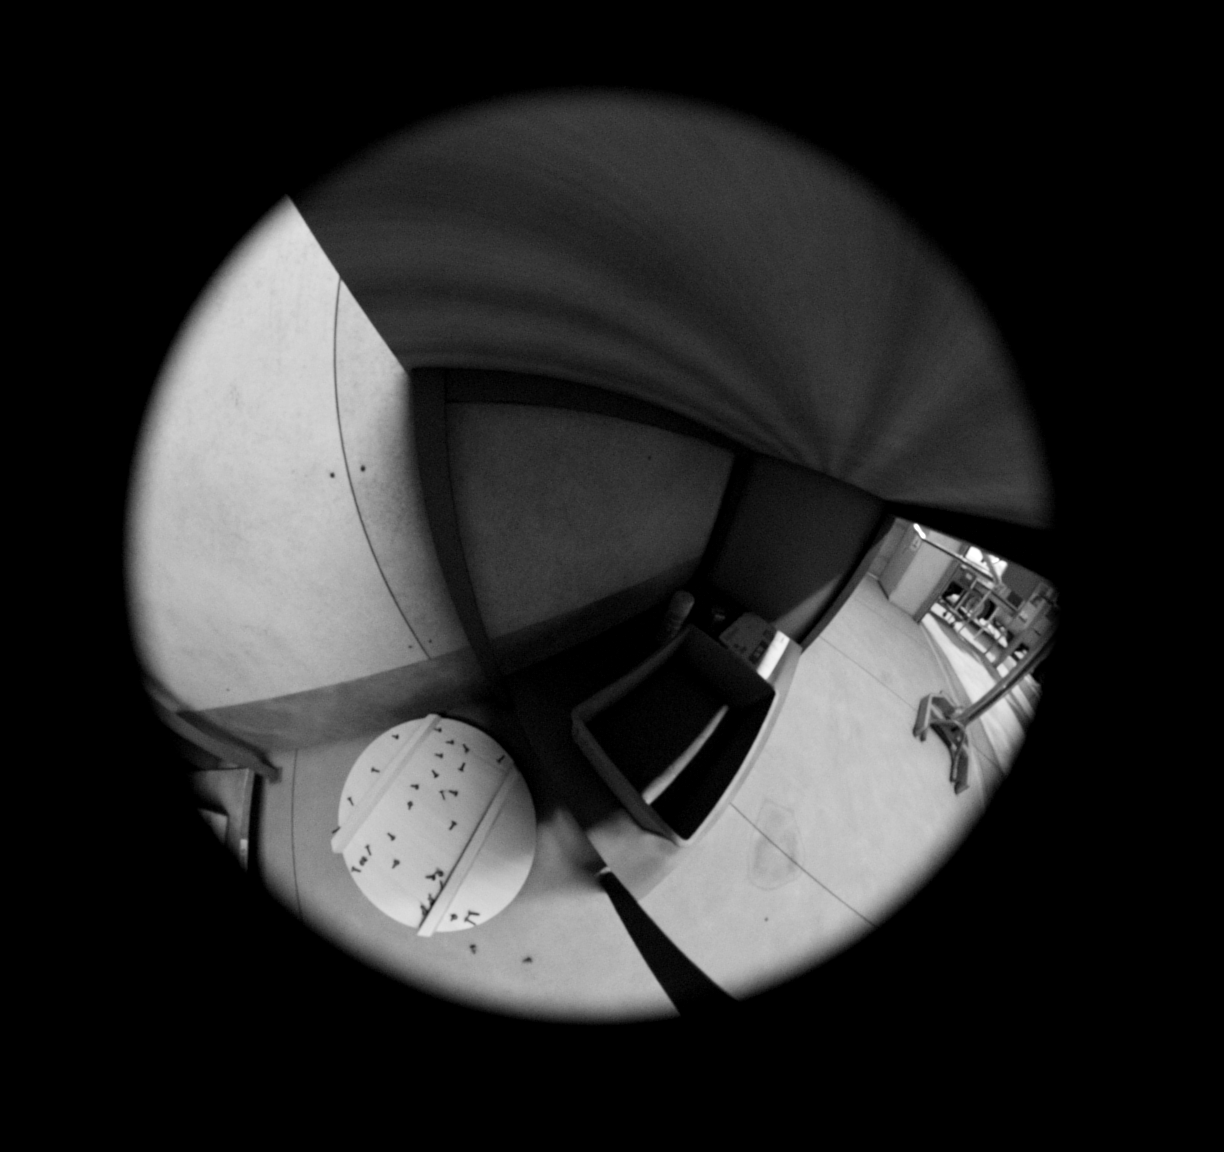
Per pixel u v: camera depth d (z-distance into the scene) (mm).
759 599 840
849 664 706
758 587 838
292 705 190
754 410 213
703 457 648
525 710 447
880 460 139
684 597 592
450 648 436
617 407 326
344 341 107
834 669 699
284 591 164
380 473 222
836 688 604
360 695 317
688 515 761
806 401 121
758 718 333
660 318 84
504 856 181
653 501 603
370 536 247
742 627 675
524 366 197
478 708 561
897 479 153
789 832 208
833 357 53
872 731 364
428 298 55
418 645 379
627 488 521
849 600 1264
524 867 169
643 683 535
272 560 141
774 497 709
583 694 506
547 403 264
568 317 95
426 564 327
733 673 446
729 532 919
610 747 383
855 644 824
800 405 135
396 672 365
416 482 262
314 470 156
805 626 662
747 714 410
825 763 349
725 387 171
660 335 105
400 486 249
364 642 295
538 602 534
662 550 766
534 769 435
